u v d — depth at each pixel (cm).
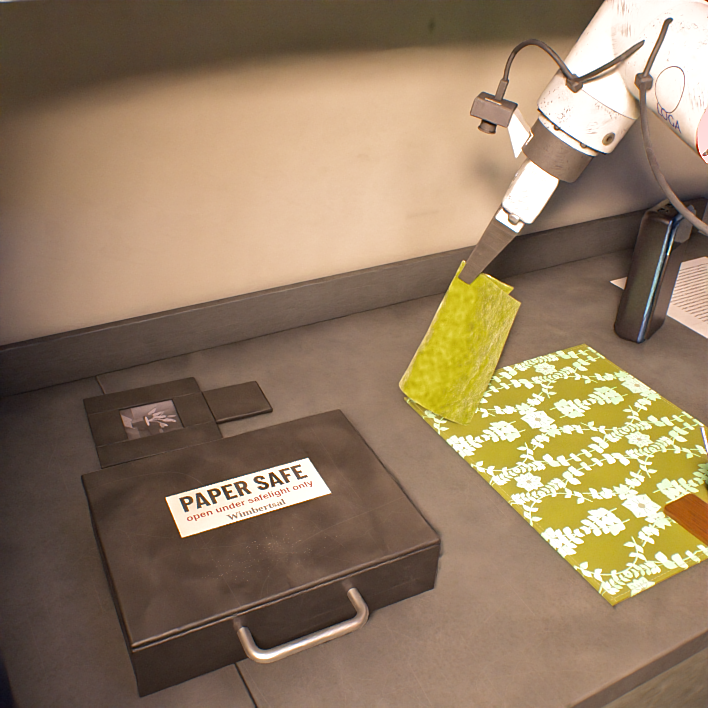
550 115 66.4
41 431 83.6
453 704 58.6
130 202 86.1
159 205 87.9
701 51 54.6
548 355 99.9
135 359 94.1
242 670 60.3
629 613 66.4
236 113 87.0
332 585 60.5
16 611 64.1
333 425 75.8
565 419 88.6
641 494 78.5
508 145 108.3
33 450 80.9
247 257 96.7
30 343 86.9
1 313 85.1
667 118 57.7
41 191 80.9
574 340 104.0
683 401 93.1
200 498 66.6
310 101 90.6
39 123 77.6
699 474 81.5
